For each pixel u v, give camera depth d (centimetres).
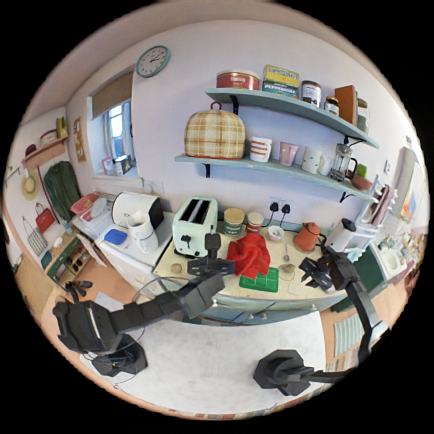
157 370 16.4
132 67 39.4
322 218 68.6
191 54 33.8
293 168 46.9
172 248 63.3
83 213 72.1
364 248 61.9
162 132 62.6
